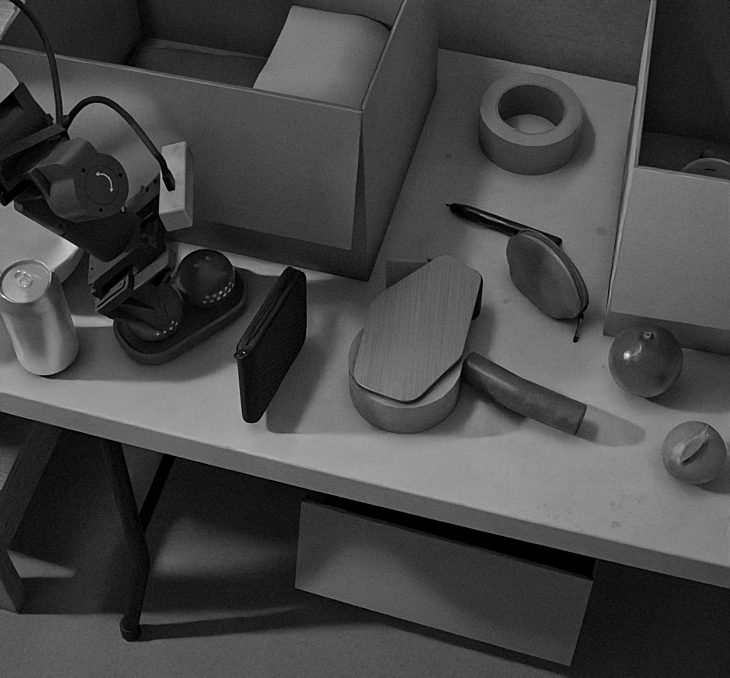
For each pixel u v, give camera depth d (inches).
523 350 56.76
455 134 63.72
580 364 56.28
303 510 74.19
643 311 51.64
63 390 56.35
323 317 58.03
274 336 53.00
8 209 59.87
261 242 58.85
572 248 59.71
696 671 78.93
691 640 80.06
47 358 55.56
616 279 51.18
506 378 54.13
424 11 58.17
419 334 54.72
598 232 60.18
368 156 53.46
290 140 52.14
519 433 54.52
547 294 56.77
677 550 51.36
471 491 53.12
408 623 81.39
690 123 62.29
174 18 66.40
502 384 54.04
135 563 74.74
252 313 58.26
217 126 52.69
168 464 75.84
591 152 62.86
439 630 81.07
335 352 57.00
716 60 58.97
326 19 61.83
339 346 57.17
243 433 54.93
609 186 61.67
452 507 53.18
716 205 48.78
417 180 62.18
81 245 51.99
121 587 83.26
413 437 54.58
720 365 56.03
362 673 79.68
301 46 61.10
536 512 52.51
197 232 59.58
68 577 83.72
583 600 71.52
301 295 54.59
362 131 51.66
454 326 54.89
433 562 73.33
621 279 51.14
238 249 59.72
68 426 57.10
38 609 82.54
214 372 56.63
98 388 56.35
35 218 50.76
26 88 49.28
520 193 61.57
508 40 66.48
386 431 54.77
